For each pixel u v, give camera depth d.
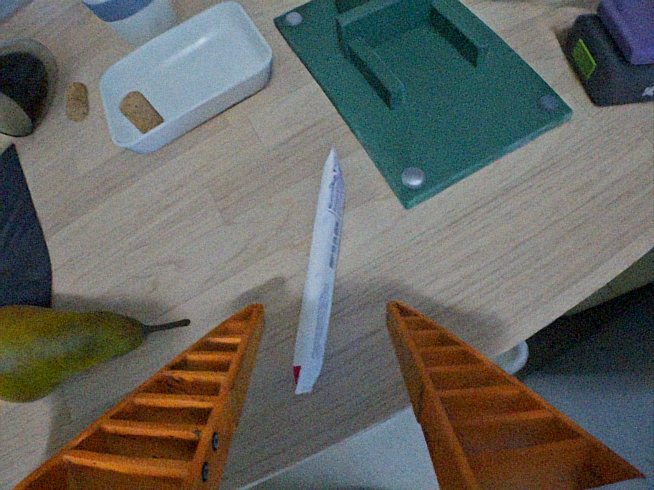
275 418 0.237
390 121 0.278
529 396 0.100
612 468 0.072
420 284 0.249
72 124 0.358
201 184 0.303
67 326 0.228
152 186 0.312
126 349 0.242
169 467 0.078
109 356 0.237
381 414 0.227
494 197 0.258
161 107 0.334
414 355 0.125
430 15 0.294
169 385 0.117
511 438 0.092
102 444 0.091
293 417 0.235
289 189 0.288
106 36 0.398
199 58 0.347
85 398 0.262
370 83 0.287
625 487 0.063
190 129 0.317
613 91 0.242
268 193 0.290
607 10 0.228
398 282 0.252
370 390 0.233
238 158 0.305
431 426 0.100
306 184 0.286
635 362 0.501
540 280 0.235
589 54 0.248
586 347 0.816
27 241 0.318
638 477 0.065
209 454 0.086
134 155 0.327
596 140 0.258
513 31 0.302
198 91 0.332
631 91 0.241
